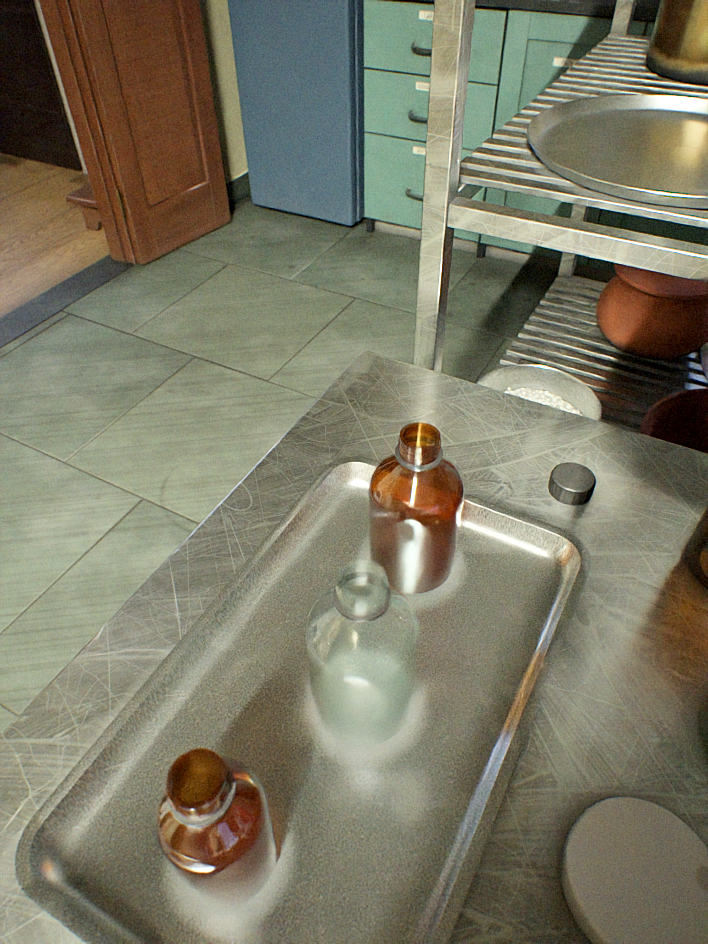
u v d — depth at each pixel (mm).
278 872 350
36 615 1475
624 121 727
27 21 2878
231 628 454
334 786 380
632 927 318
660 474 555
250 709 414
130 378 2097
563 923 333
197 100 2489
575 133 703
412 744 397
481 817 348
